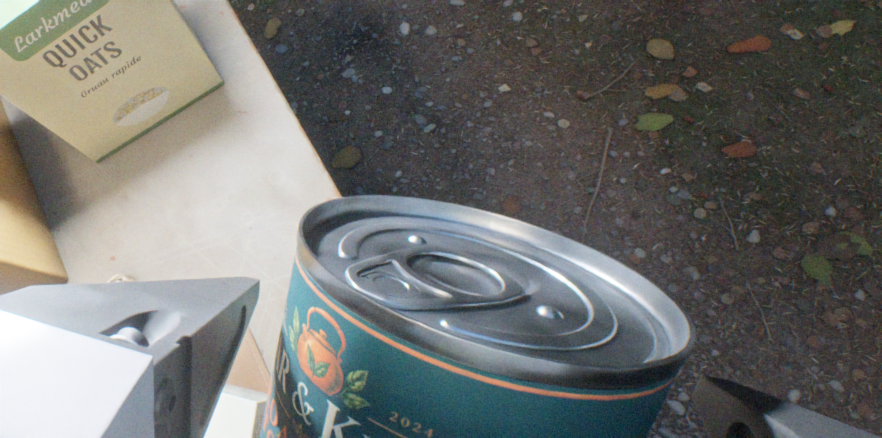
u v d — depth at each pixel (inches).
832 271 37.24
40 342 2.92
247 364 15.65
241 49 18.80
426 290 4.12
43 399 2.55
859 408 34.82
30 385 2.63
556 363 3.16
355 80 55.19
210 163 18.06
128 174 19.22
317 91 56.54
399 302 3.89
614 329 3.79
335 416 4.03
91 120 17.54
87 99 16.59
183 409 3.55
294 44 59.10
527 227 5.15
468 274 4.50
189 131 18.72
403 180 50.53
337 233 5.03
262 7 62.11
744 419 3.36
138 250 18.22
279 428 4.72
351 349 3.86
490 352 3.25
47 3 13.05
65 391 2.59
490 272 4.46
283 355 4.72
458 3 53.05
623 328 3.84
